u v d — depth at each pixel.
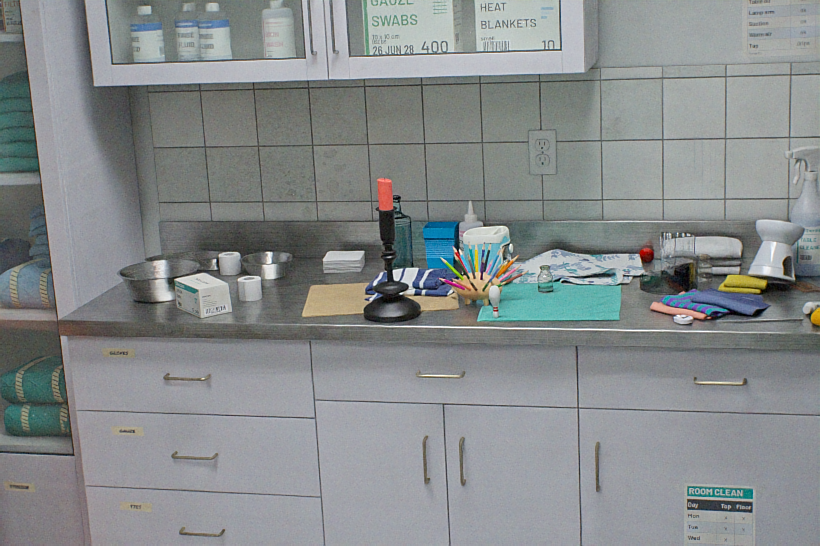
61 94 3.268
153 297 3.236
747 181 3.314
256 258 3.492
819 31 3.193
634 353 2.868
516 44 3.046
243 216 3.645
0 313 3.407
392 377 3.011
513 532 3.038
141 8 3.230
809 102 3.233
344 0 3.105
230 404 3.121
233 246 3.656
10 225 3.337
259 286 3.219
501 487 3.017
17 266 3.362
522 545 3.041
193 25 3.211
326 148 3.542
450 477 3.040
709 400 2.857
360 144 3.520
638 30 3.289
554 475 2.981
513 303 3.068
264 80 3.197
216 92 3.573
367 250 3.571
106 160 3.506
